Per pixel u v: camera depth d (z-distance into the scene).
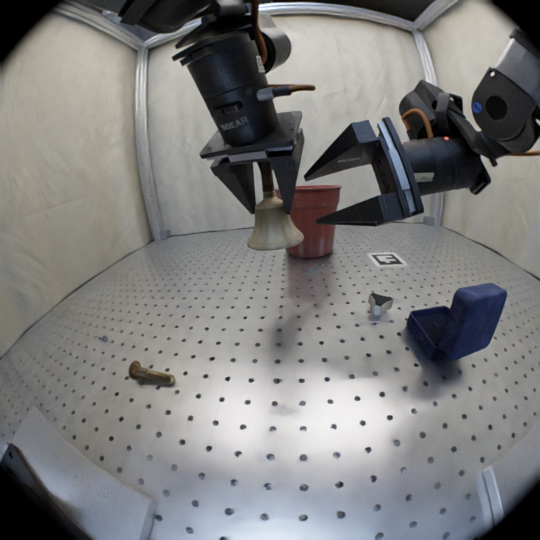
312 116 0.583
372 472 0.079
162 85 0.520
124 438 0.099
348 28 0.377
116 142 0.491
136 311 0.291
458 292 0.126
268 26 0.103
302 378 0.173
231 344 0.222
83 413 0.106
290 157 0.162
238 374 0.182
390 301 0.237
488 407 0.080
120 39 0.255
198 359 0.200
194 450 0.105
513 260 0.297
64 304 0.309
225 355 0.206
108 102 0.391
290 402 0.149
